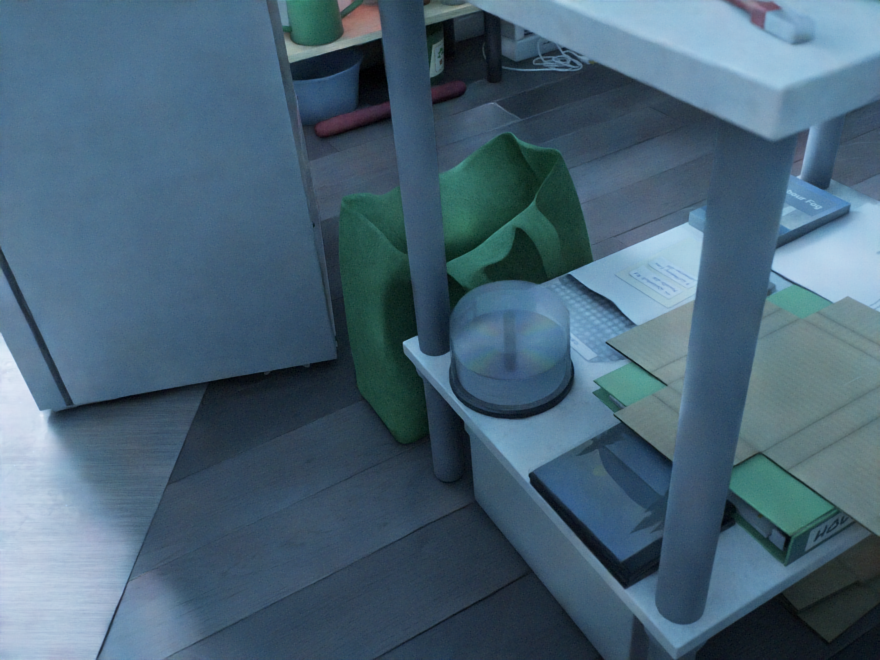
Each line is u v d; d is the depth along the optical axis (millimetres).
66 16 955
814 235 1094
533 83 2114
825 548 736
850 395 827
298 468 1164
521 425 883
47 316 1179
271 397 1282
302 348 1288
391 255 994
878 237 1079
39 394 1255
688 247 1084
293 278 1212
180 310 1211
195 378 1287
